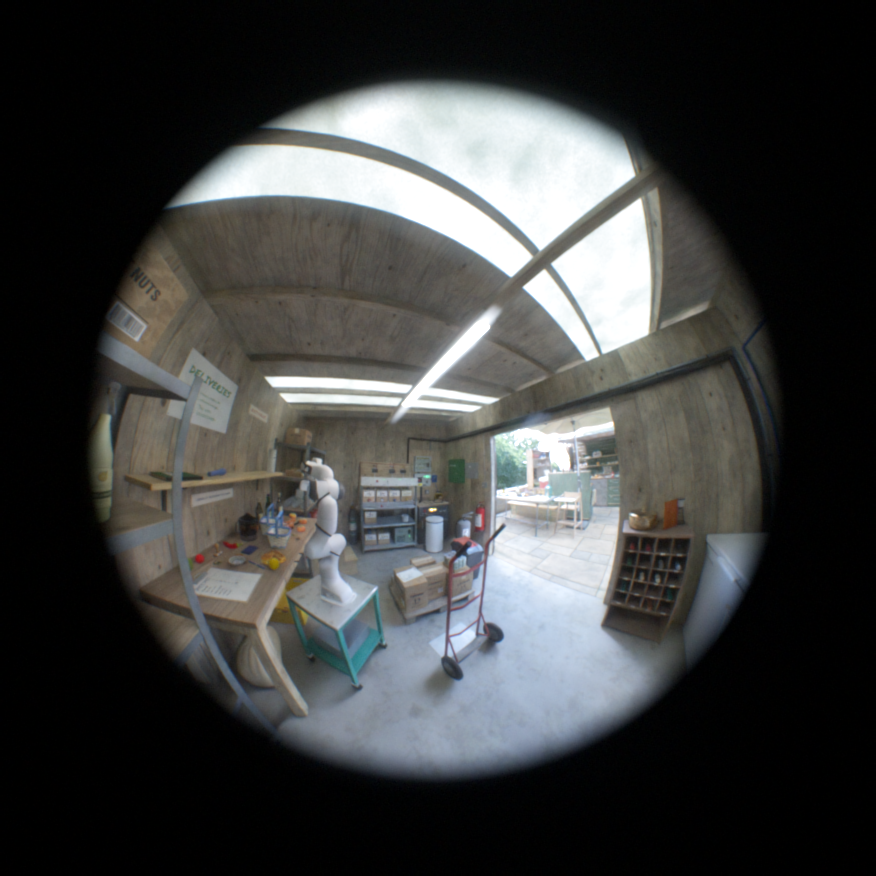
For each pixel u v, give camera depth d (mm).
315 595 522
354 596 604
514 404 2141
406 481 2635
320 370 1282
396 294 710
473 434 2807
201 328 250
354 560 1548
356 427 2874
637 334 755
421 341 1149
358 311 774
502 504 4539
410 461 3259
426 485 3213
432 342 1173
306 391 1496
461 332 754
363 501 2383
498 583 1407
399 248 454
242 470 780
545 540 2288
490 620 870
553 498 2742
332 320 786
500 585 1364
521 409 2028
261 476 863
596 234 242
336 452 2616
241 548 458
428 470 3275
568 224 259
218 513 457
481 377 1827
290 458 1825
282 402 1448
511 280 463
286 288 451
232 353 535
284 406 1516
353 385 1744
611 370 1000
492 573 1633
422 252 486
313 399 1906
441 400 2342
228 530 509
